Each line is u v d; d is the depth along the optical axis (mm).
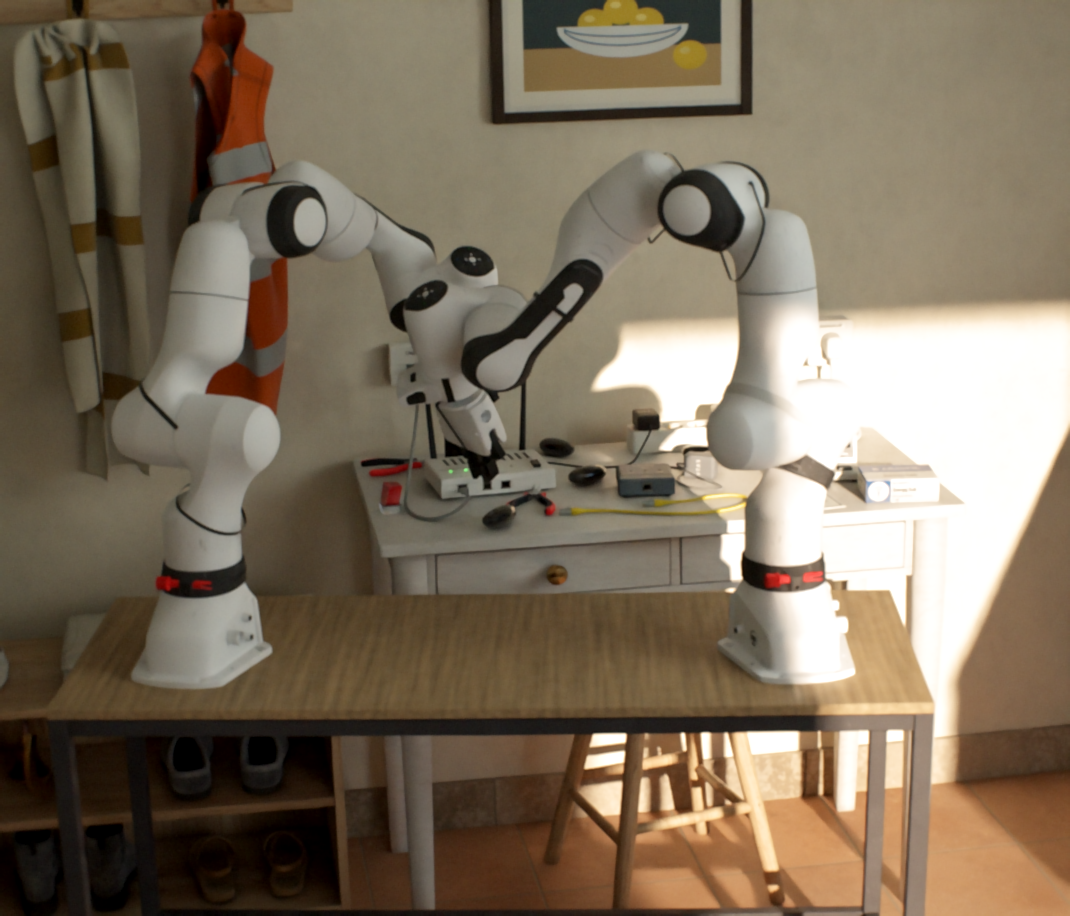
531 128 3689
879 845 3376
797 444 2914
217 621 2980
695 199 2833
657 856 3911
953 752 4169
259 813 3930
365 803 3993
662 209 2864
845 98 3765
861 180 3814
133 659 3052
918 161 3821
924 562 3498
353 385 3770
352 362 3757
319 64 3598
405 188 3684
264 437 2925
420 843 3502
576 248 2972
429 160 3676
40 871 3597
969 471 4013
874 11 3728
